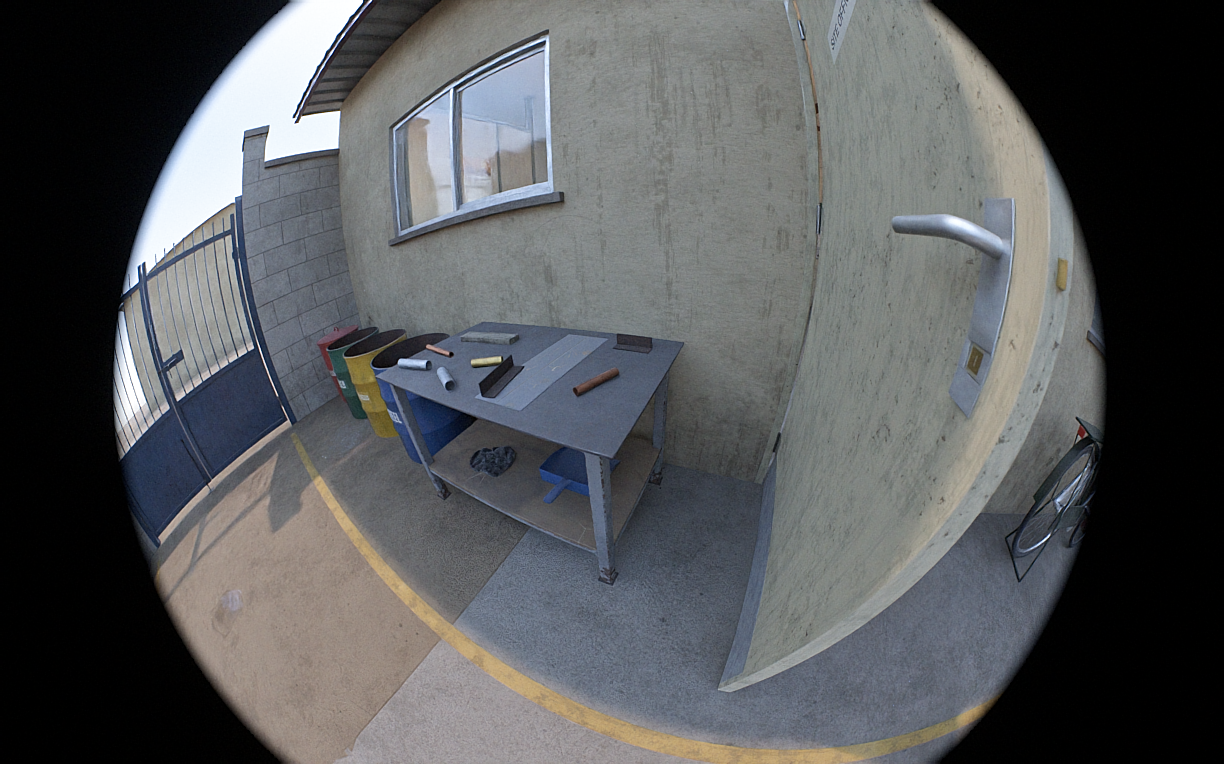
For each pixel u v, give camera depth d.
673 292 1.013
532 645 0.672
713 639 0.665
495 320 1.424
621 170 0.873
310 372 1.784
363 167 1.346
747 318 0.942
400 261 1.564
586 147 0.871
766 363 0.980
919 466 0.178
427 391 0.775
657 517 1.112
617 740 0.412
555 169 0.954
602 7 0.518
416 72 0.859
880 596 0.171
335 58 0.551
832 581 0.280
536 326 1.228
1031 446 0.386
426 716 0.391
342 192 1.572
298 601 0.551
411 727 0.339
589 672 0.603
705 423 1.197
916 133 0.130
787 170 0.662
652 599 0.813
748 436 1.137
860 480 0.307
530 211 1.079
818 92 0.448
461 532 1.037
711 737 0.388
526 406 0.692
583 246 1.067
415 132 1.304
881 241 0.297
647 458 1.129
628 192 0.905
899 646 0.411
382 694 0.401
